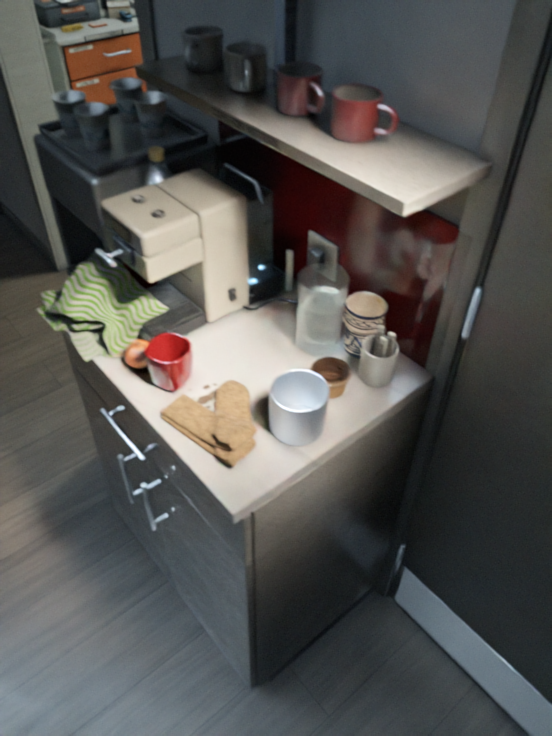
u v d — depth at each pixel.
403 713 1.554
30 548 1.876
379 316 1.127
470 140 0.904
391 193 0.806
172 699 1.570
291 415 0.992
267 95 1.060
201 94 1.059
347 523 1.302
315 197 1.217
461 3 0.823
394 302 1.172
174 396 1.127
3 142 2.763
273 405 1.010
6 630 1.693
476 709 1.563
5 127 2.642
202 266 1.176
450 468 1.289
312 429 1.021
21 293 2.820
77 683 1.595
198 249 1.134
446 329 1.096
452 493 1.322
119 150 1.358
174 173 1.367
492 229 0.942
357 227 1.160
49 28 2.697
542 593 1.235
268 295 1.342
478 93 0.861
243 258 1.226
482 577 1.372
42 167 1.454
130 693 1.579
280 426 1.025
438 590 1.544
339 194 1.159
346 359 1.207
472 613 1.469
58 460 2.123
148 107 1.346
